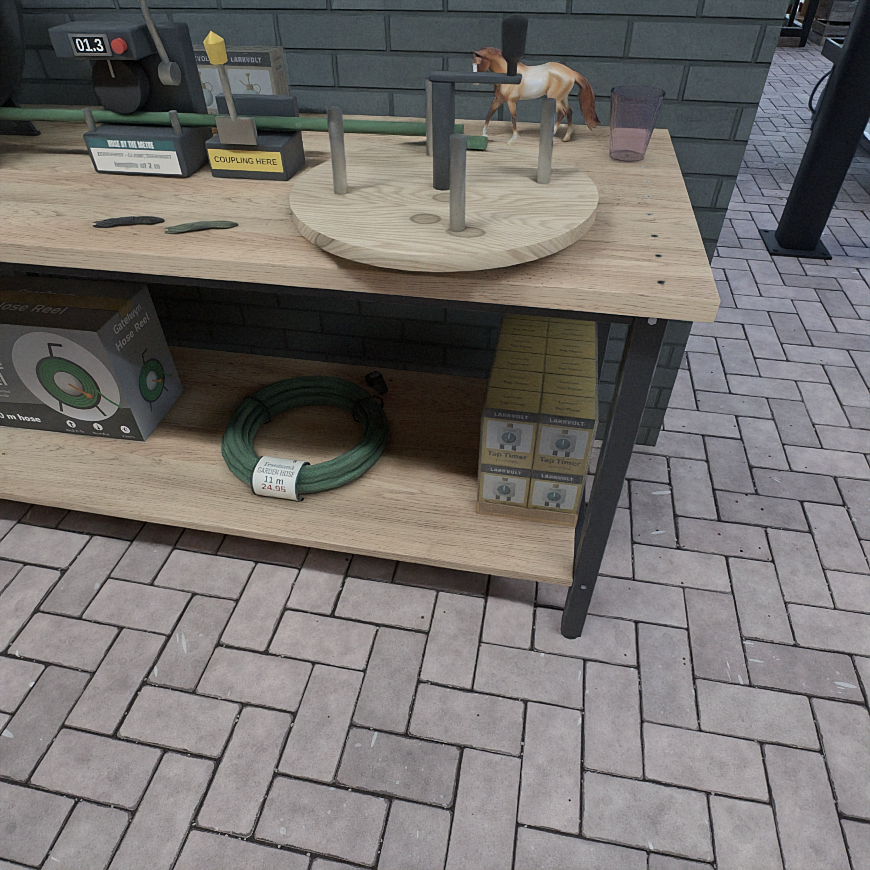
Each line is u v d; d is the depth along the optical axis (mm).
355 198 780
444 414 1475
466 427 1439
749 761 1071
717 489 1560
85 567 1396
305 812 1020
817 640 1242
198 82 977
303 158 1014
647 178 965
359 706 1154
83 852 978
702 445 1678
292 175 981
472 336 1555
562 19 1084
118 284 1357
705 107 1131
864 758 1072
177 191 945
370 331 1605
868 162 3380
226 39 1208
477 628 1273
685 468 1613
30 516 1512
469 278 723
